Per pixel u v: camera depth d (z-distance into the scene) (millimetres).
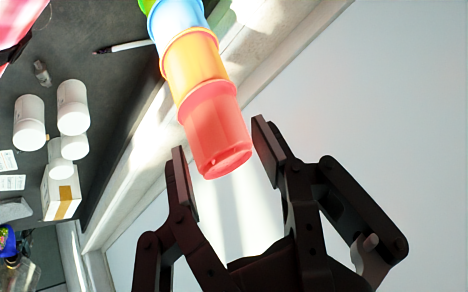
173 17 238
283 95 431
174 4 242
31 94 376
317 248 75
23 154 496
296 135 417
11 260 984
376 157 314
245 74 450
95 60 416
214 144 205
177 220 97
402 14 258
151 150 538
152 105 521
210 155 206
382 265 74
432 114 243
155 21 255
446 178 230
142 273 86
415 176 267
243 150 210
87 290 1276
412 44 254
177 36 227
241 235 522
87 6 312
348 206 88
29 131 354
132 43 426
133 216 879
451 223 223
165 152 587
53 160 507
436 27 221
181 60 227
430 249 247
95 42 381
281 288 75
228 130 206
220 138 204
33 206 747
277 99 441
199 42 231
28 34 182
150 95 490
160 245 96
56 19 295
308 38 366
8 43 148
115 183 658
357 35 318
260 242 485
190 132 223
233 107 220
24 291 1099
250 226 503
